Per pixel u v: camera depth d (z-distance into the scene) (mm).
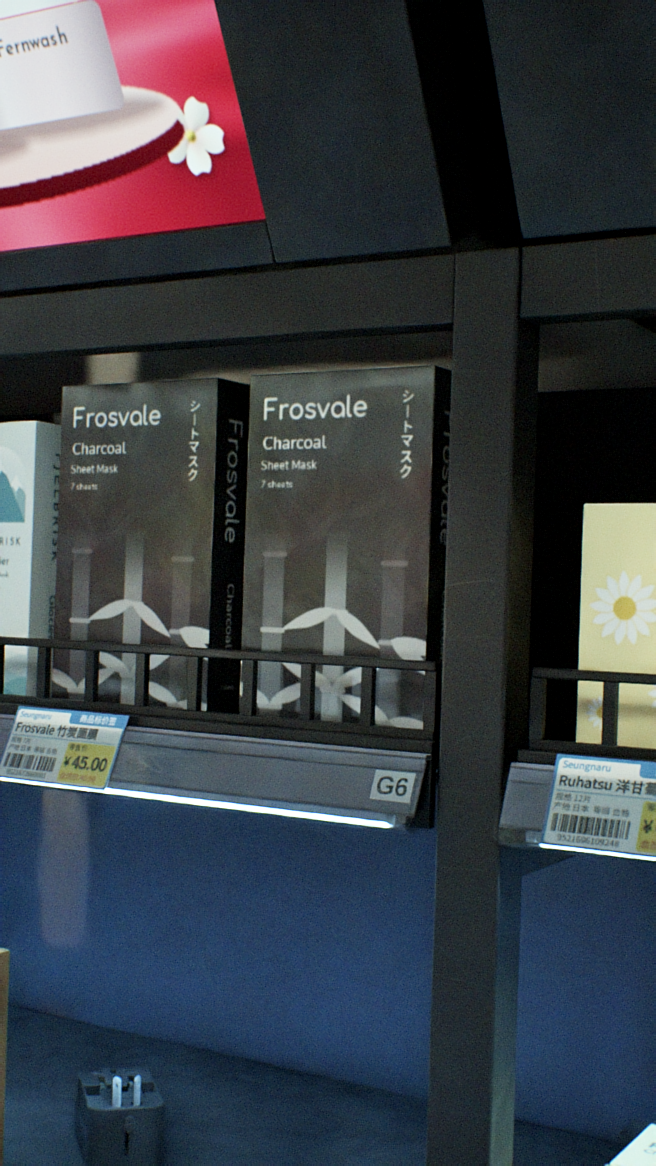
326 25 601
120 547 748
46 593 790
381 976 1081
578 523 1013
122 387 750
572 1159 951
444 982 615
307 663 666
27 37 677
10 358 763
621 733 612
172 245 688
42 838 1248
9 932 1264
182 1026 1170
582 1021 1002
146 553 739
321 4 598
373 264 644
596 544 620
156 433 738
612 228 586
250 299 676
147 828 1192
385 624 668
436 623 666
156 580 735
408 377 665
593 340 1032
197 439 725
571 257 597
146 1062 1119
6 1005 818
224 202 670
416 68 592
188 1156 935
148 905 1190
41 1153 931
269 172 646
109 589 751
